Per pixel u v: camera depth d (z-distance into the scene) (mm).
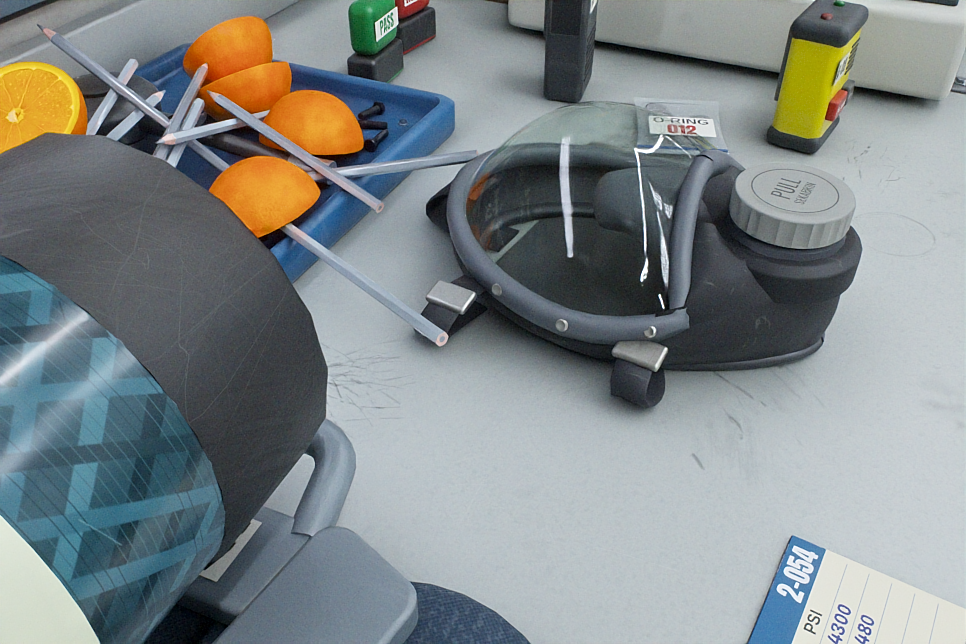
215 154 657
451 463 438
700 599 378
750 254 456
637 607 375
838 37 622
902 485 427
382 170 586
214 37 675
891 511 415
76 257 235
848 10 646
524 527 408
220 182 540
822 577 384
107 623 222
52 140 274
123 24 735
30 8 665
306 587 329
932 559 394
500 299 491
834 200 453
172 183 264
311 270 564
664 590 382
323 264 569
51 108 517
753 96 763
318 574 334
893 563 393
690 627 368
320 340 510
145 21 755
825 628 365
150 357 234
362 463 438
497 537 403
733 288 454
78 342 224
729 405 470
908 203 628
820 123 666
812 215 442
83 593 213
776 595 377
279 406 273
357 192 572
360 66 752
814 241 445
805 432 454
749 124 722
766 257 454
